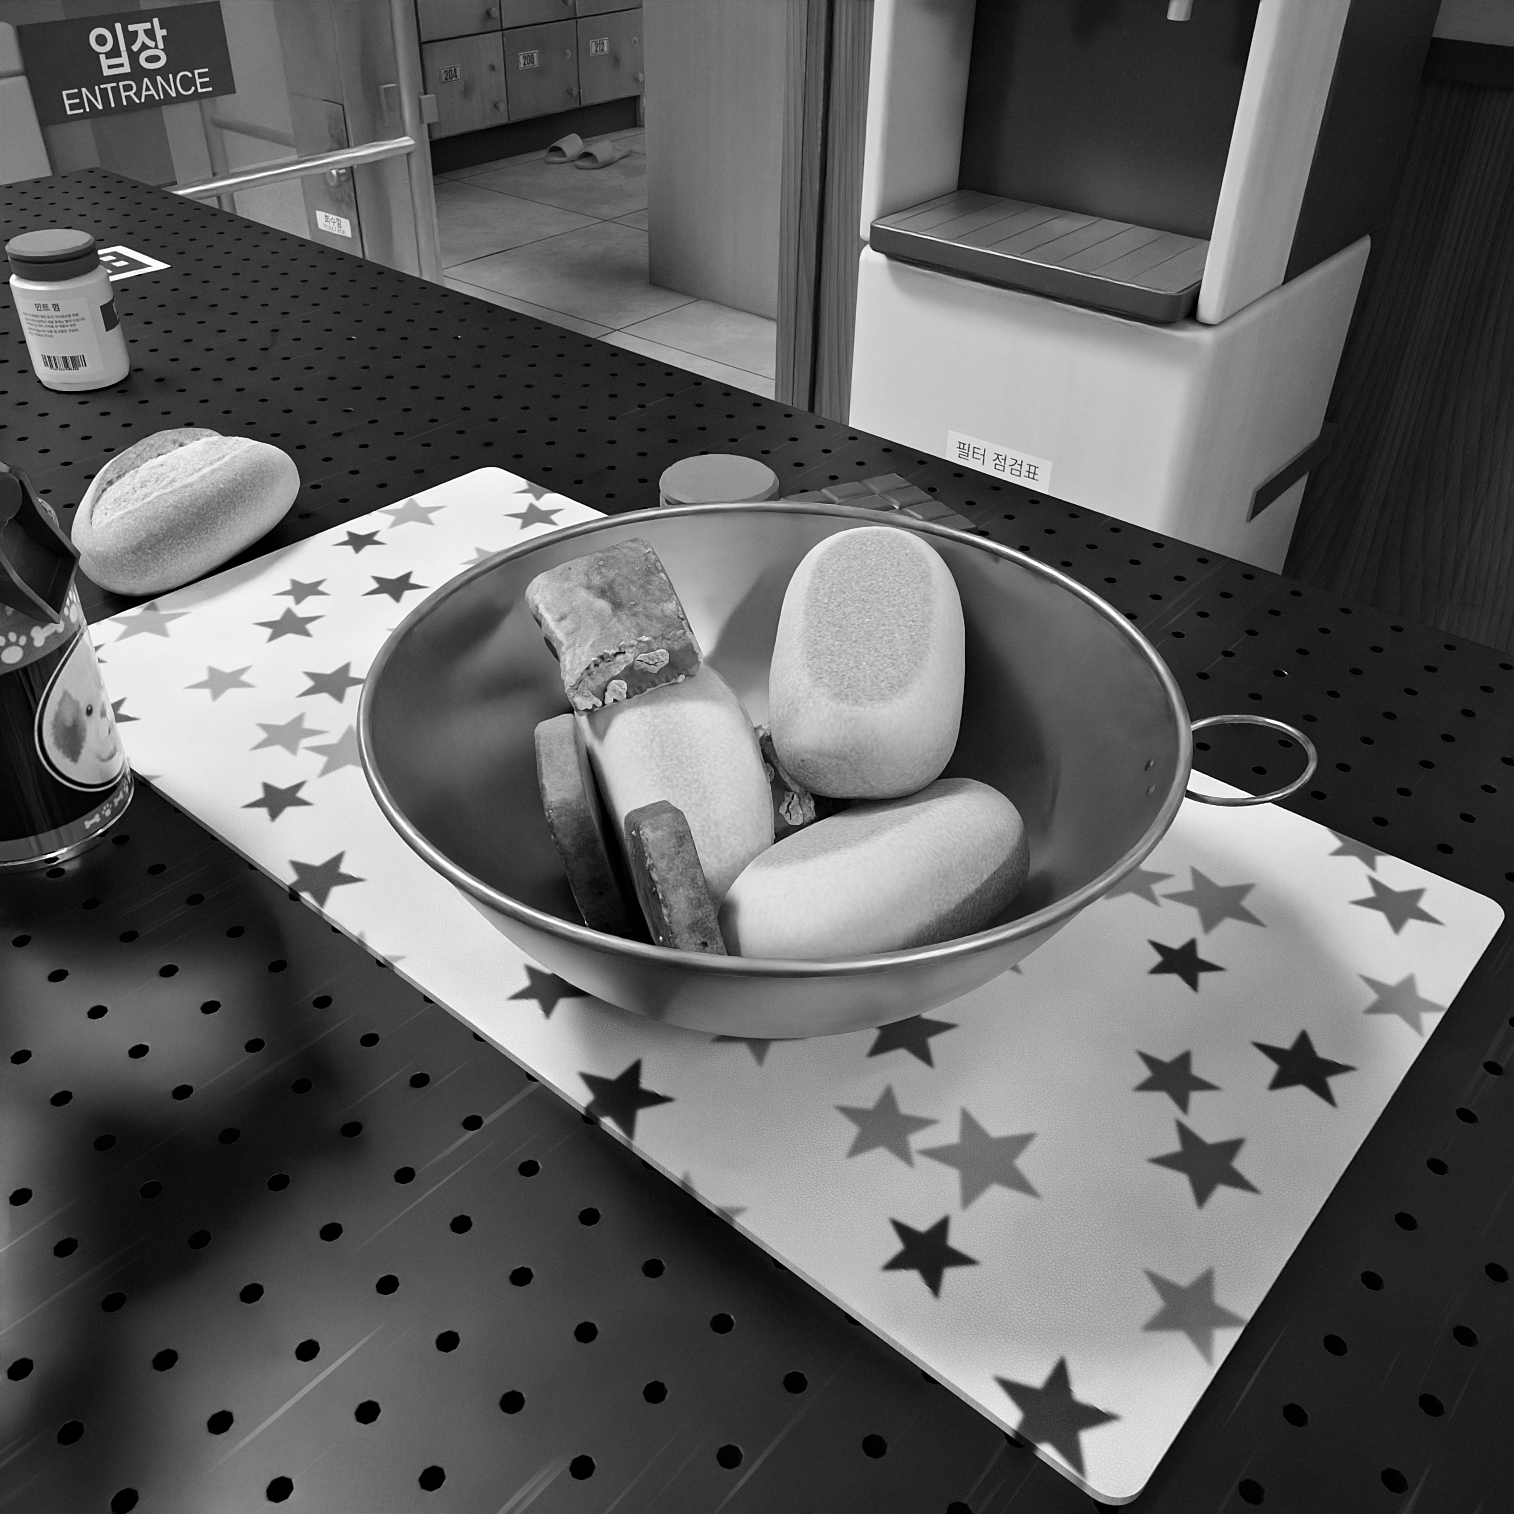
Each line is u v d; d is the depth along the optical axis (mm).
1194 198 1119
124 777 538
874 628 459
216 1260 388
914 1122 426
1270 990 474
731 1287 384
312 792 551
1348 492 1399
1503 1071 452
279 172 2157
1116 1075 442
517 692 508
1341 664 650
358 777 559
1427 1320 380
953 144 1208
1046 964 482
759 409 879
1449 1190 414
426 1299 379
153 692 605
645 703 467
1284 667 646
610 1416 354
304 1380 360
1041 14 1129
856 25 1504
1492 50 1157
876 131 1127
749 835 443
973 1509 337
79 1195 404
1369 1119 430
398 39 2235
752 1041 451
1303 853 532
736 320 3148
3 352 931
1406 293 1283
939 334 1171
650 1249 393
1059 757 489
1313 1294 386
